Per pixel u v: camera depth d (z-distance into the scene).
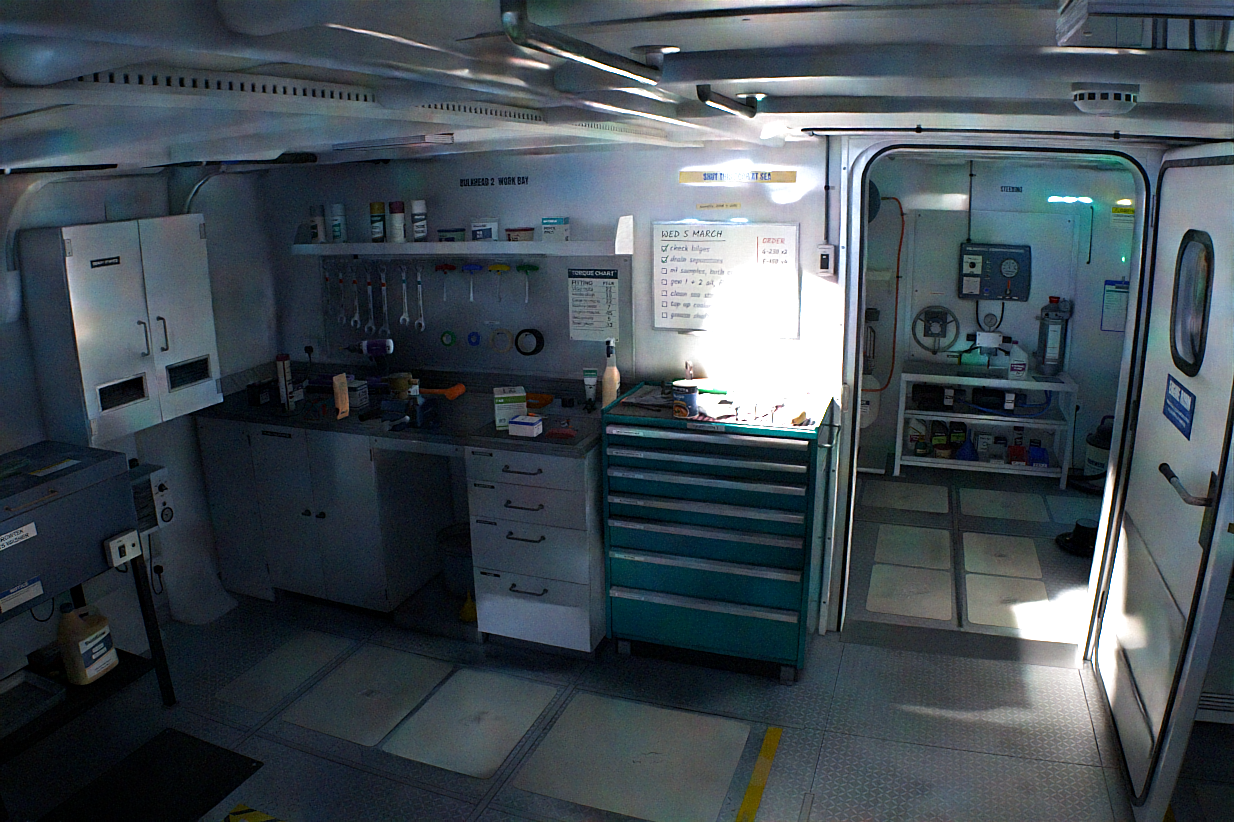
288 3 0.563
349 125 1.956
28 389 2.794
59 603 2.952
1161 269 2.469
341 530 3.417
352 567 3.446
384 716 2.854
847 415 3.132
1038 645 3.130
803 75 1.031
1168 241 2.395
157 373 3.035
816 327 3.099
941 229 5.056
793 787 2.452
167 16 0.540
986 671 2.992
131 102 0.914
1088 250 4.774
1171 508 2.225
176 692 2.955
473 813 2.377
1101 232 4.720
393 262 3.684
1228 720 2.473
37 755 2.533
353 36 0.734
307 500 3.447
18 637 2.781
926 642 3.220
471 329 3.605
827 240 2.989
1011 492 4.748
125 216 3.139
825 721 2.771
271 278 3.949
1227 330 1.865
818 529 2.991
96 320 2.754
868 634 3.310
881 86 1.365
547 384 3.540
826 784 2.455
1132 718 2.337
